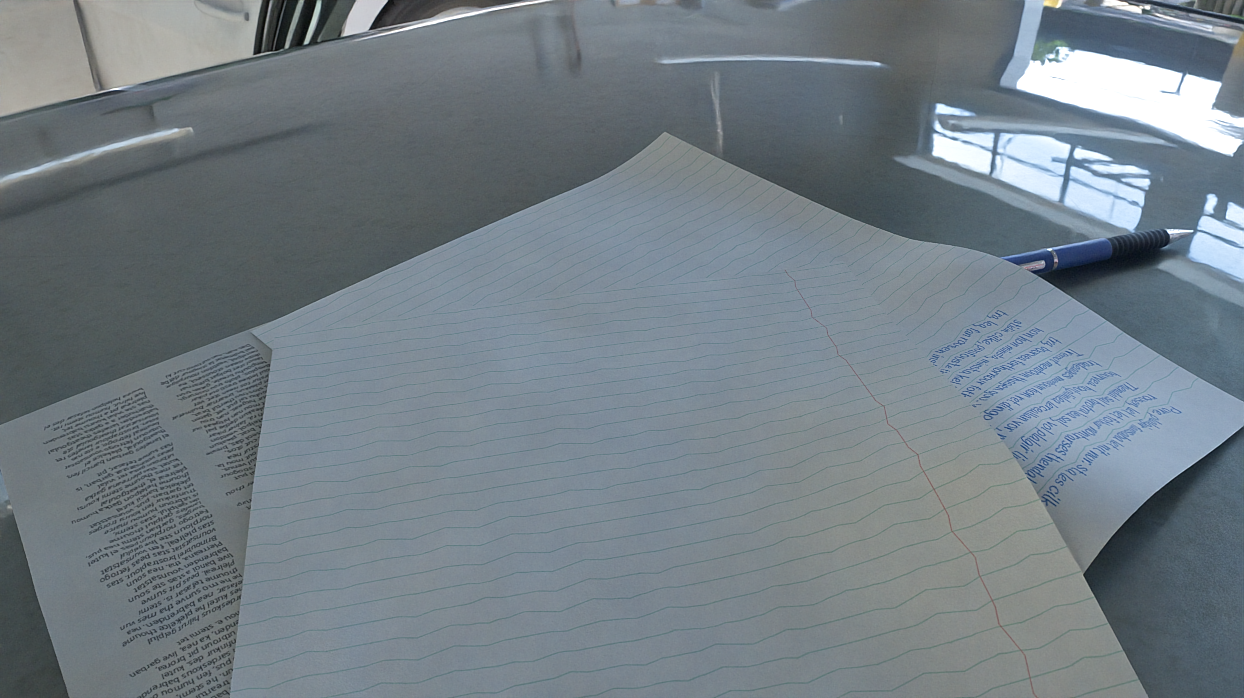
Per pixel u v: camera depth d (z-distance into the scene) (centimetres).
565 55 73.5
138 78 289.2
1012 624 30.5
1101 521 32.0
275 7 181.3
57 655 32.2
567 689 30.3
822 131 60.3
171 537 35.6
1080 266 47.8
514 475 37.1
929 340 41.3
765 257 48.5
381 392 41.1
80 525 36.6
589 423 39.1
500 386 41.0
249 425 40.2
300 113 66.5
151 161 61.6
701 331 43.6
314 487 37.0
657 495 36.0
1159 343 43.0
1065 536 31.7
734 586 32.8
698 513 35.2
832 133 60.0
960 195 53.5
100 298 48.7
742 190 53.5
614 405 39.9
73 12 293.2
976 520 32.5
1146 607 32.4
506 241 50.4
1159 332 43.7
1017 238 49.9
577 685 30.3
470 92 67.8
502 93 67.3
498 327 44.4
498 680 30.6
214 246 51.9
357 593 33.3
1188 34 84.3
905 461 34.8
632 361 42.1
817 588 32.3
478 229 51.5
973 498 33.0
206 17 253.0
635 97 65.6
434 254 49.7
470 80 69.9
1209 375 41.4
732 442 37.8
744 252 48.9
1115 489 33.1
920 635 30.7
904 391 38.2
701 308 45.0
